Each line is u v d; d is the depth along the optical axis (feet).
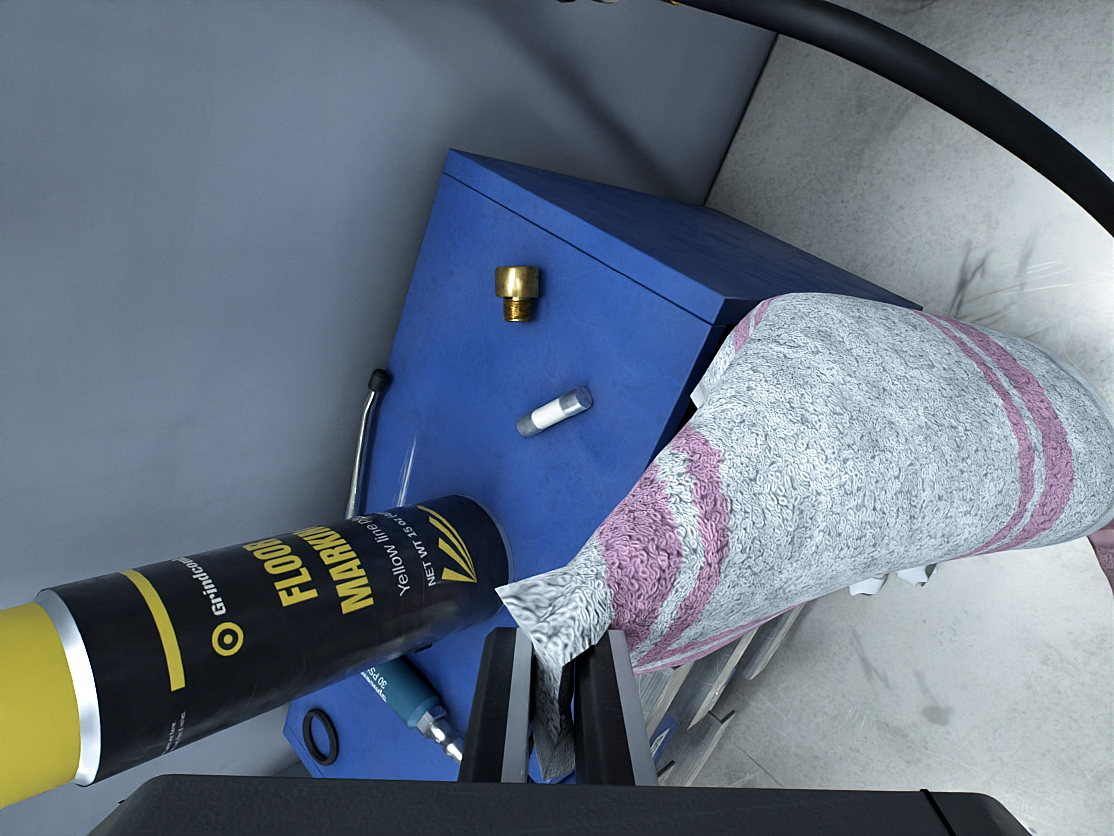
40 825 1.455
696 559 0.504
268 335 1.232
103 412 1.103
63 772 0.759
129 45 0.885
